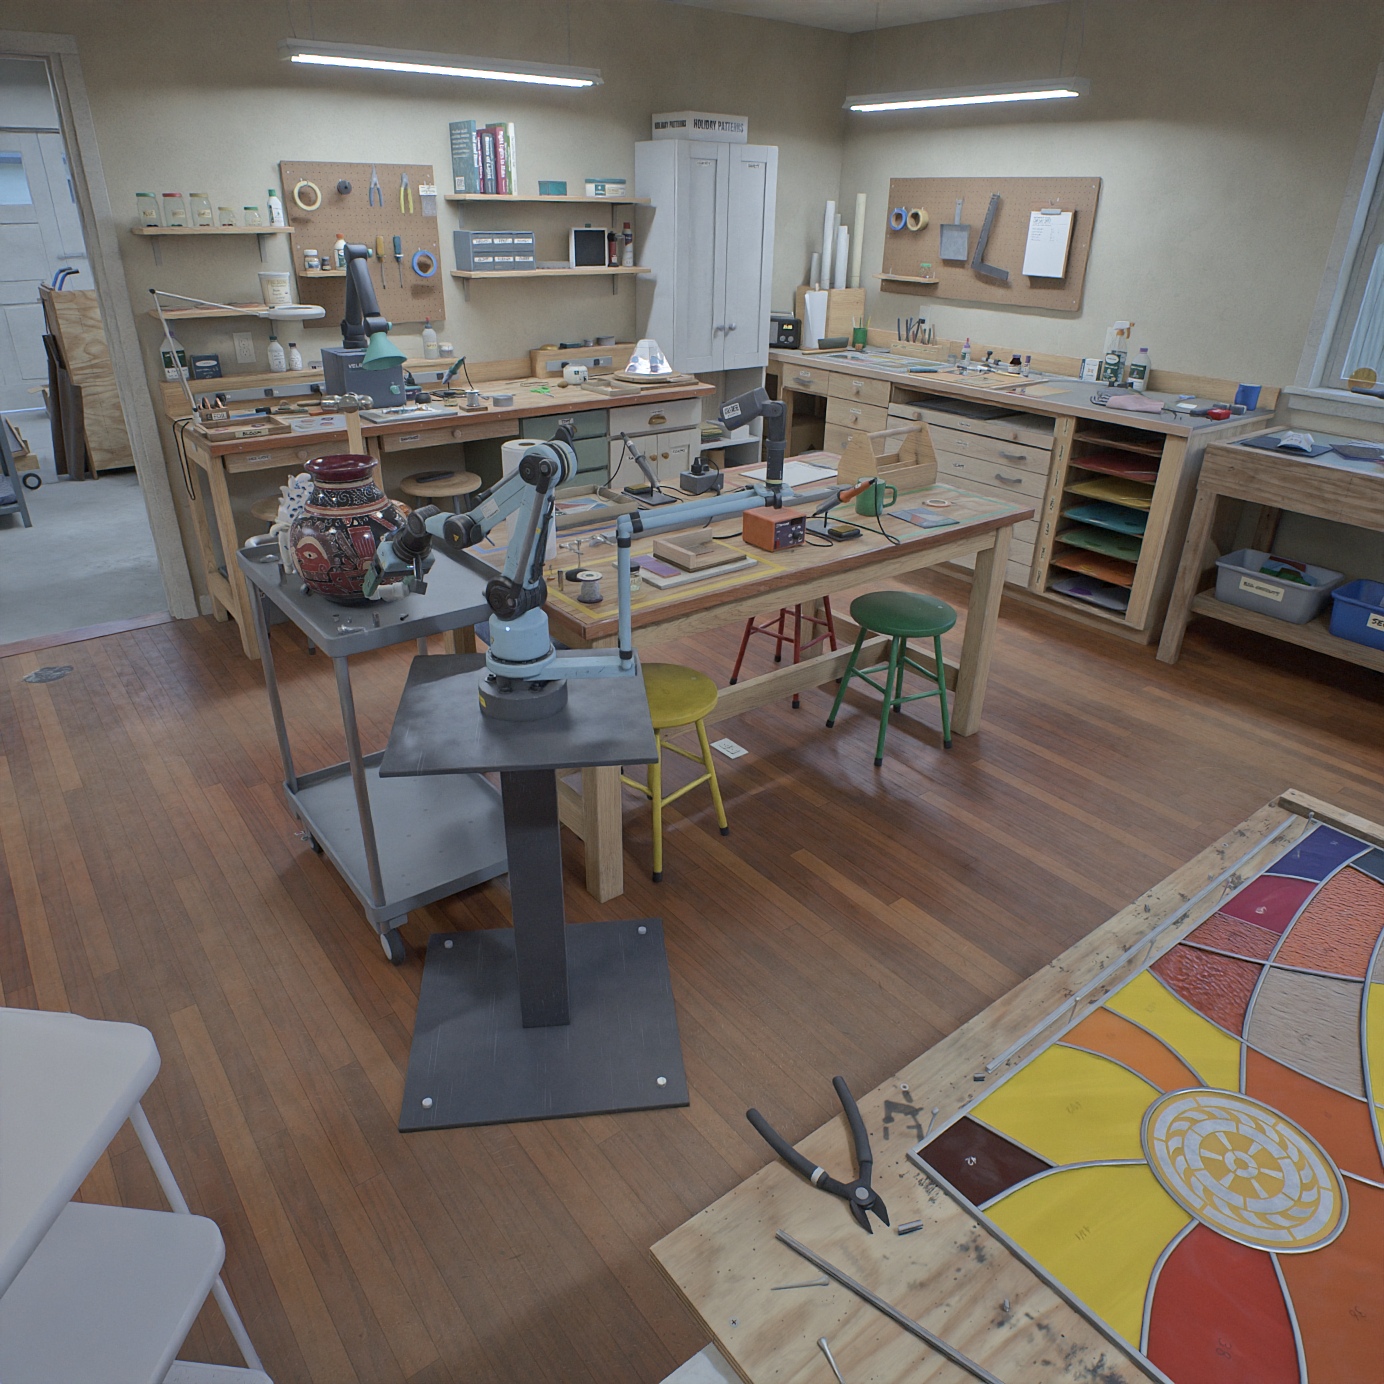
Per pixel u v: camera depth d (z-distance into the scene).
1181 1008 1.096
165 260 3.521
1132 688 3.585
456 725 1.661
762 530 2.478
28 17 3.033
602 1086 1.904
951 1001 2.144
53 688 3.434
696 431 4.553
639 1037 2.020
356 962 2.221
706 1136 1.820
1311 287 3.655
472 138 3.838
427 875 2.244
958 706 3.215
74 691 3.416
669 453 4.514
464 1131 1.819
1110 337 4.334
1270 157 3.643
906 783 2.962
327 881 2.485
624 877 2.524
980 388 4.156
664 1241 0.842
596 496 2.872
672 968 2.225
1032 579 4.231
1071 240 4.334
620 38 4.256
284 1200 1.680
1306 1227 0.853
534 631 1.643
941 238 4.827
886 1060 1.991
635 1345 1.475
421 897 2.146
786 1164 0.914
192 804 2.789
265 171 3.612
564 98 4.205
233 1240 1.611
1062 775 3.019
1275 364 3.830
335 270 3.853
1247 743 3.222
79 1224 1.186
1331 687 3.623
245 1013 2.072
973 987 2.184
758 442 5.218
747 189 4.561
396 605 2.034
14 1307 1.091
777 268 5.261
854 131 5.137
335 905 2.400
